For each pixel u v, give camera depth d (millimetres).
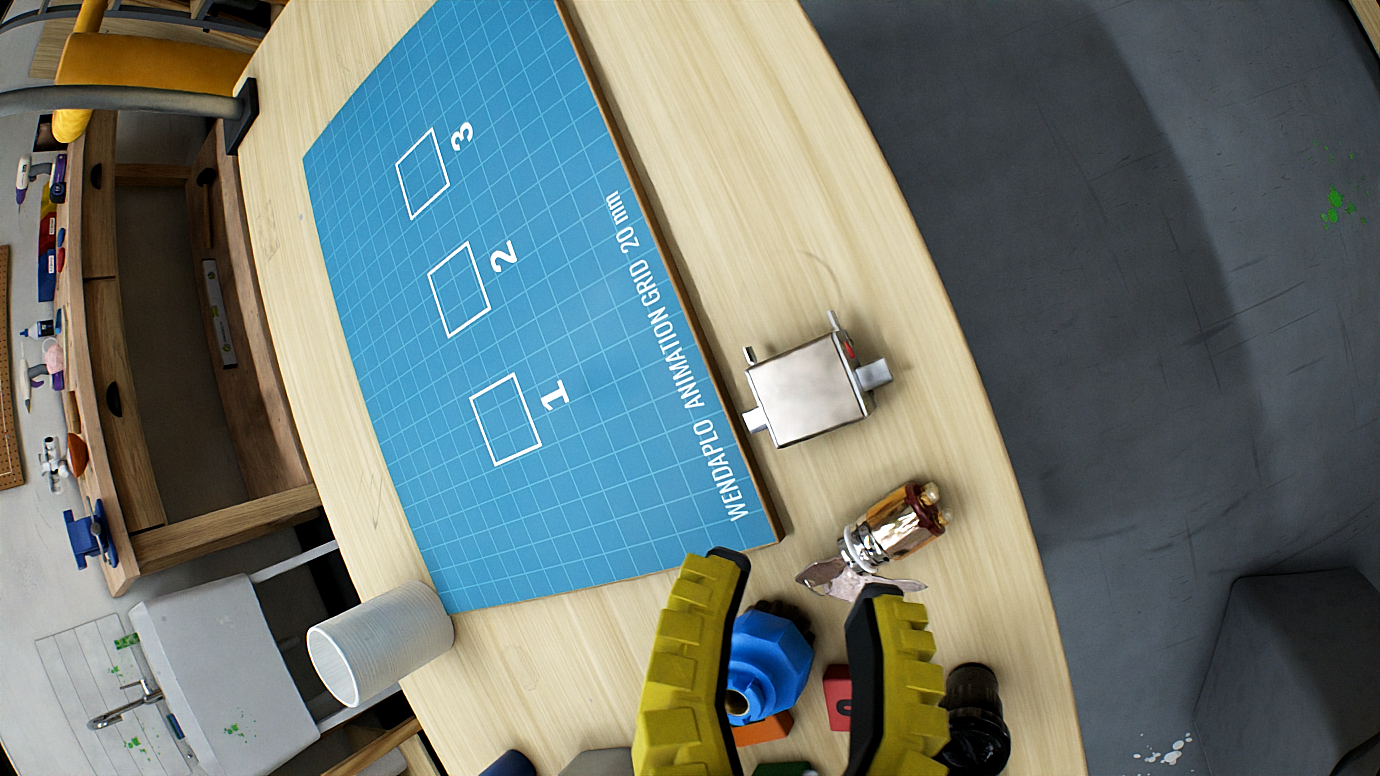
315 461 548
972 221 954
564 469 378
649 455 347
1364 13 324
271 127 526
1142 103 781
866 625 156
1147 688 890
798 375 284
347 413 505
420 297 418
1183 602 850
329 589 2035
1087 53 807
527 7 342
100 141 1157
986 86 900
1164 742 871
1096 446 908
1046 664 272
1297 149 643
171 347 1766
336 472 530
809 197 297
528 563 406
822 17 1003
